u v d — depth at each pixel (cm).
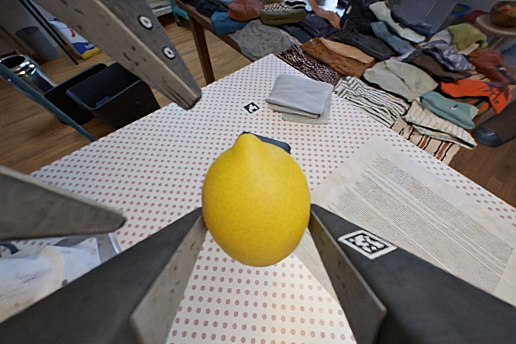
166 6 249.0
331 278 6.4
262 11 100.4
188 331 31.8
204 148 50.7
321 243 7.3
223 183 6.5
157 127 54.4
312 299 34.1
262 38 97.3
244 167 6.4
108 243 37.0
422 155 49.8
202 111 57.7
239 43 102.1
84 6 5.3
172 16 282.8
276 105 58.2
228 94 61.5
